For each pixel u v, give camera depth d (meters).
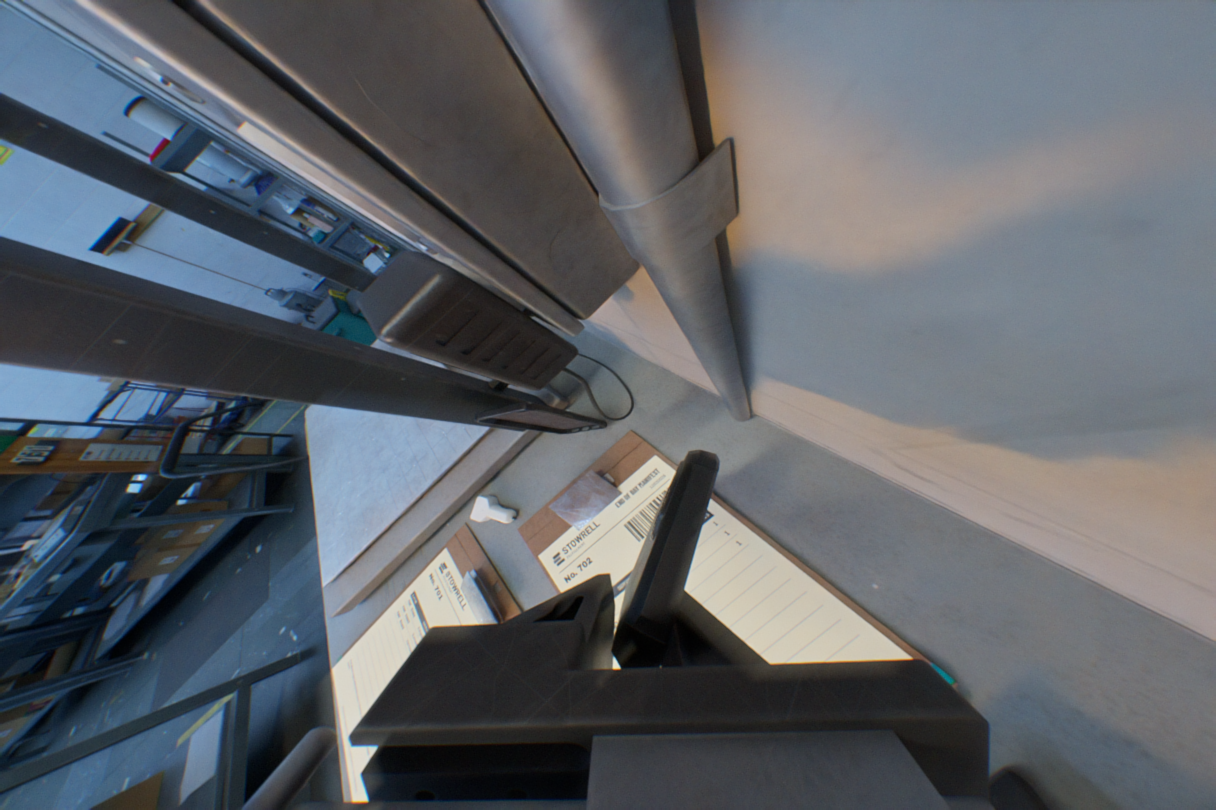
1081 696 0.160
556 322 0.098
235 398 3.966
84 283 0.118
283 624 1.811
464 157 0.056
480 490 0.416
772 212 0.053
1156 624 0.159
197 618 2.295
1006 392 0.063
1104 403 0.052
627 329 0.250
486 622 0.312
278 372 0.175
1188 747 0.142
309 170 0.051
